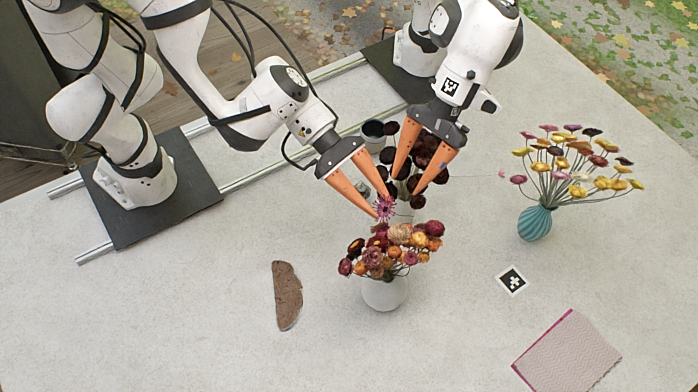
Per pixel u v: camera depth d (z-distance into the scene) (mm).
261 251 1331
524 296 1303
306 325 1235
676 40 3061
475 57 864
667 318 1291
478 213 1425
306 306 1260
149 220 1331
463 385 1181
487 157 1529
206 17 861
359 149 1088
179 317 1229
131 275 1278
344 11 3036
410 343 1225
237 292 1269
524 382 1191
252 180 1433
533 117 1622
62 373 1147
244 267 1305
